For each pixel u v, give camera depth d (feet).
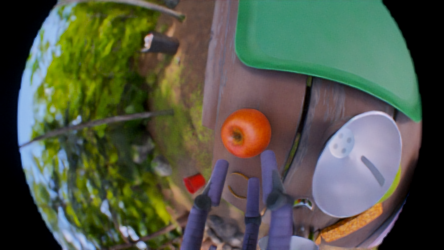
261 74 0.487
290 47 0.367
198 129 4.858
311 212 0.275
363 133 0.171
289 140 0.445
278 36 0.386
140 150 8.528
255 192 0.348
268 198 0.194
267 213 0.541
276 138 0.485
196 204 0.238
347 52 0.203
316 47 0.293
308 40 0.306
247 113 0.408
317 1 0.192
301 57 0.348
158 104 7.724
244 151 0.397
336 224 0.220
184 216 7.049
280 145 0.475
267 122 0.425
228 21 0.536
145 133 9.788
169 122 6.749
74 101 3.835
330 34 0.229
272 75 0.455
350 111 0.250
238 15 0.411
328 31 0.229
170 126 6.713
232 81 0.598
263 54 0.451
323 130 0.341
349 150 0.233
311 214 0.261
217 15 1.743
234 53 0.558
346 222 0.170
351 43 0.173
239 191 0.670
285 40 0.371
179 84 5.443
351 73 0.216
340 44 0.214
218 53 1.899
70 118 4.325
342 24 0.166
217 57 1.929
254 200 0.323
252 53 0.471
